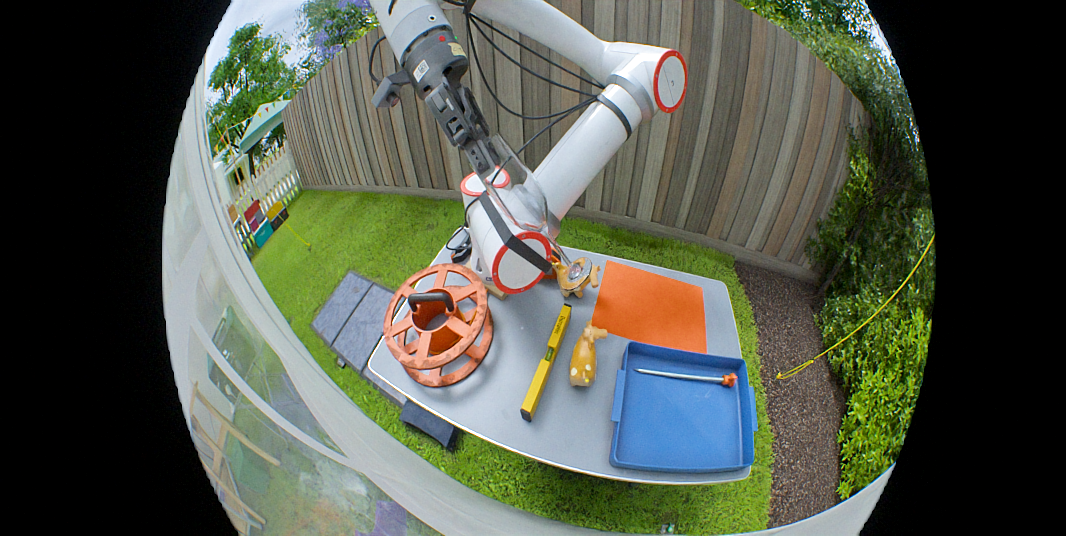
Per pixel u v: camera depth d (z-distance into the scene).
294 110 2.060
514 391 0.448
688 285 0.619
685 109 1.273
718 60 1.004
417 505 0.172
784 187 1.236
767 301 1.424
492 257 0.401
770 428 0.807
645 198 1.738
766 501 0.546
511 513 0.480
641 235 1.881
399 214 2.210
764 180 1.295
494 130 1.758
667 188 1.646
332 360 1.142
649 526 0.664
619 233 1.918
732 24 0.808
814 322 1.207
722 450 0.324
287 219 2.517
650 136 1.463
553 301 0.597
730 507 0.620
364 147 2.183
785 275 1.598
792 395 0.897
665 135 1.423
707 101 1.192
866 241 0.719
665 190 1.660
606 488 0.808
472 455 0.910
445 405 0.419
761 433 0.816
